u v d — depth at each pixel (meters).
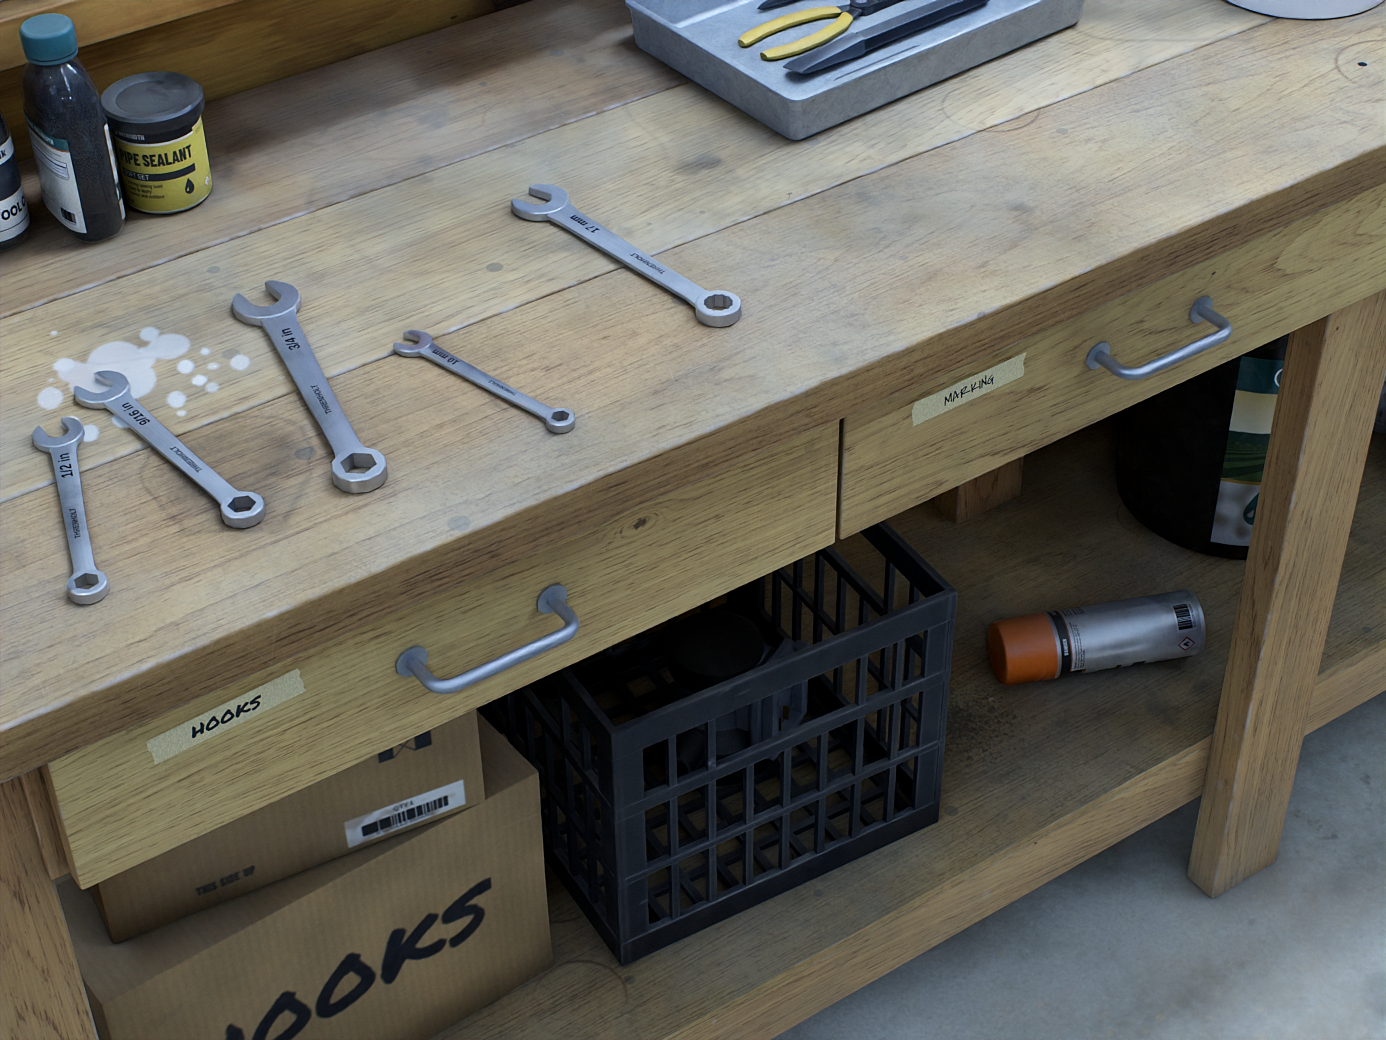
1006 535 2.400
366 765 1.703
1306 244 1.707
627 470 1.372
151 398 1.426
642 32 1.747
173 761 1.327
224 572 1.297
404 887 1.788
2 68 1.541
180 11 1.594
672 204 1.592
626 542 1.450
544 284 1.518
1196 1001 2.179
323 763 1.400
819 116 1.650
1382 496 2.442
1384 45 1.754
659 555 1.475
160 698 1.255
